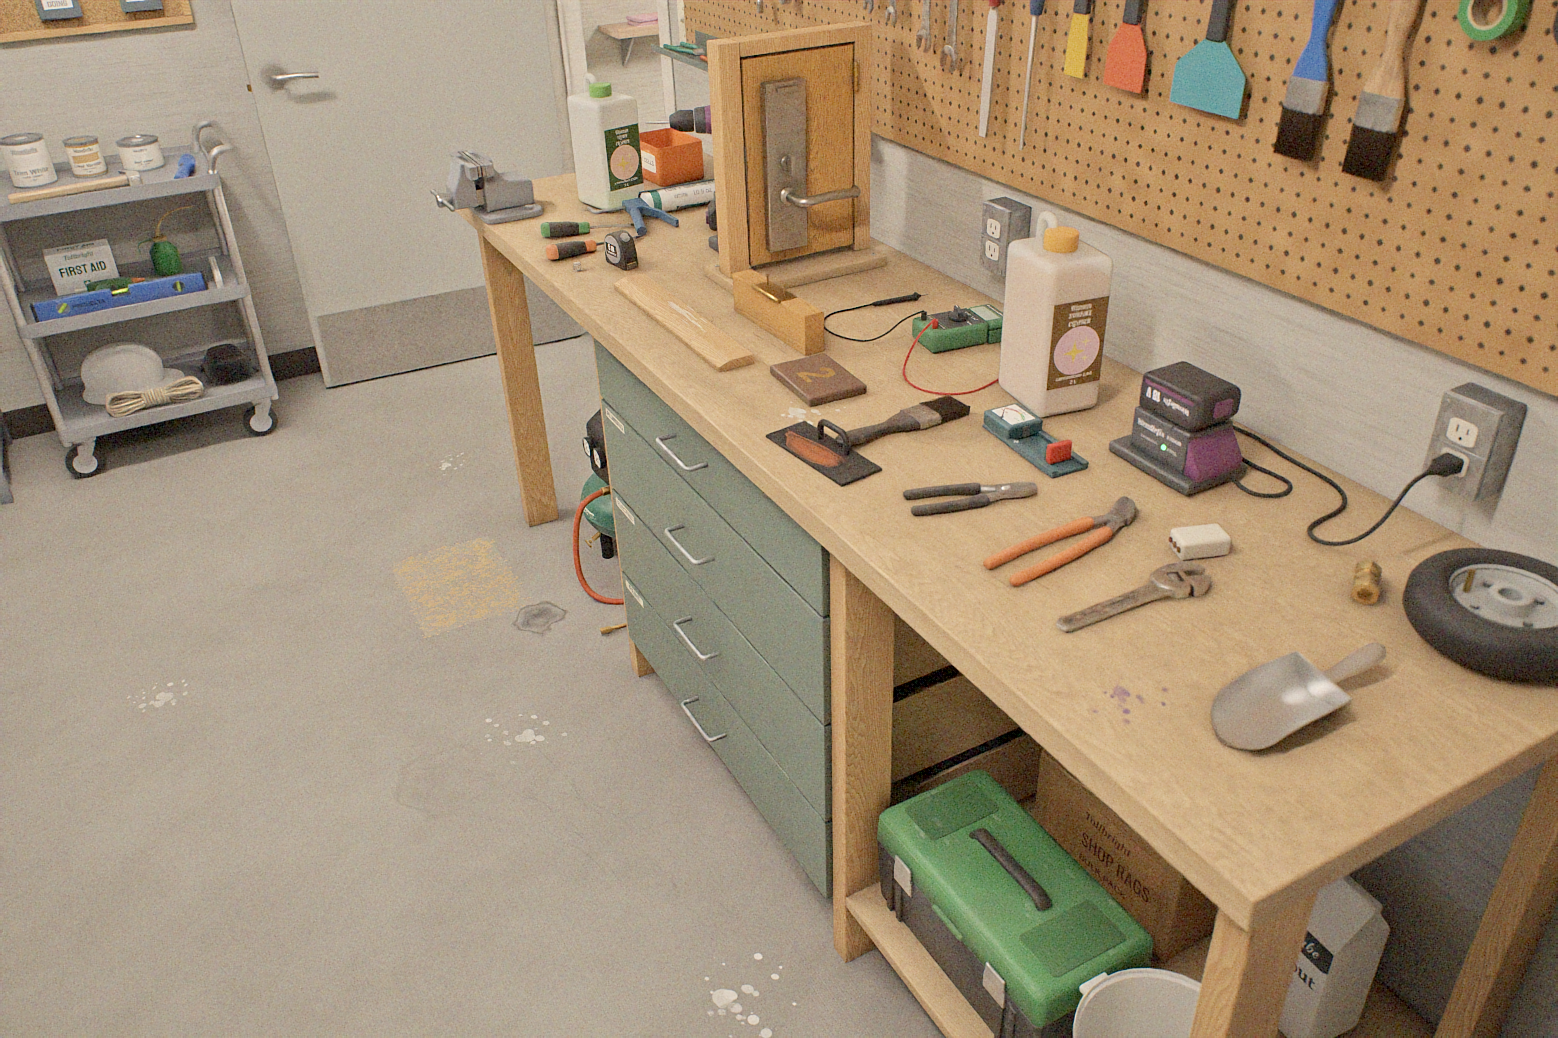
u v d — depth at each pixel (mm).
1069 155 1862
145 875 2247
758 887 2184
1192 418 1538
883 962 2040
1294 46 1465
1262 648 1298
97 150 3409
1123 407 1790
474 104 3811
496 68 3790
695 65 2648
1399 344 1482
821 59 2123
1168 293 1797
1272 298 1631
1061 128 1861
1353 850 1064
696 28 2858
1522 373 1329
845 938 2006
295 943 2106
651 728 2556
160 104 3575
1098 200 1834
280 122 3590
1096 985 1569
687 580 2174
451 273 4027
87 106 3488
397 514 3332
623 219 2613
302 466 3582
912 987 1811
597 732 2550
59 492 3488
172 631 2897
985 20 1947
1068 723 1205
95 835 2337
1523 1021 1599
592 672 2721
